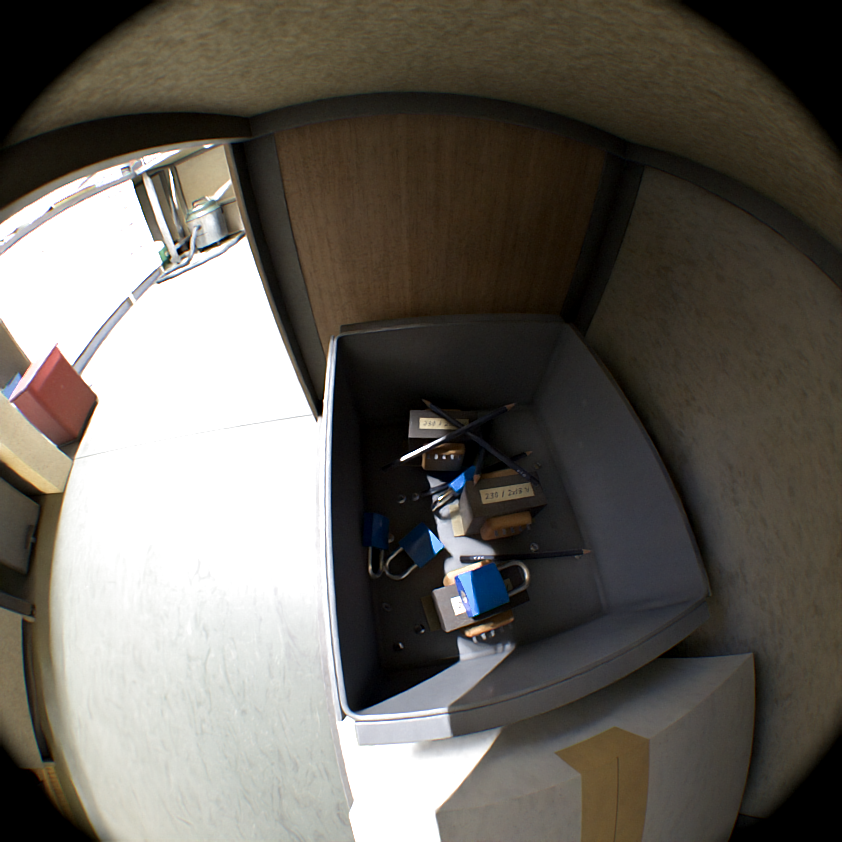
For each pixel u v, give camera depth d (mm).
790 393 99
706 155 65
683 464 237
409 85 112
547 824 51
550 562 323
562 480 386
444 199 245
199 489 507
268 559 440
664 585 195
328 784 226
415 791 88
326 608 157
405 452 411
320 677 337
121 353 845
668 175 141
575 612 286
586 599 293
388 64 68
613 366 339
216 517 476
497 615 242
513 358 367
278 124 136
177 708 256
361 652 195
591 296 346
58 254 452
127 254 984
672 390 243
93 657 251
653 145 118
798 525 89
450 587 250
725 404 174
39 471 371
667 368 245
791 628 67
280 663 344
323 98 123
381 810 68
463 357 356
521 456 401
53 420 462
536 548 334
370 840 51
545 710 118
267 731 271
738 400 158
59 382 472
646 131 90
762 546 127
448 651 270
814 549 67
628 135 125
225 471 533
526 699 123
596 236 278
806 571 71
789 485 104
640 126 86
